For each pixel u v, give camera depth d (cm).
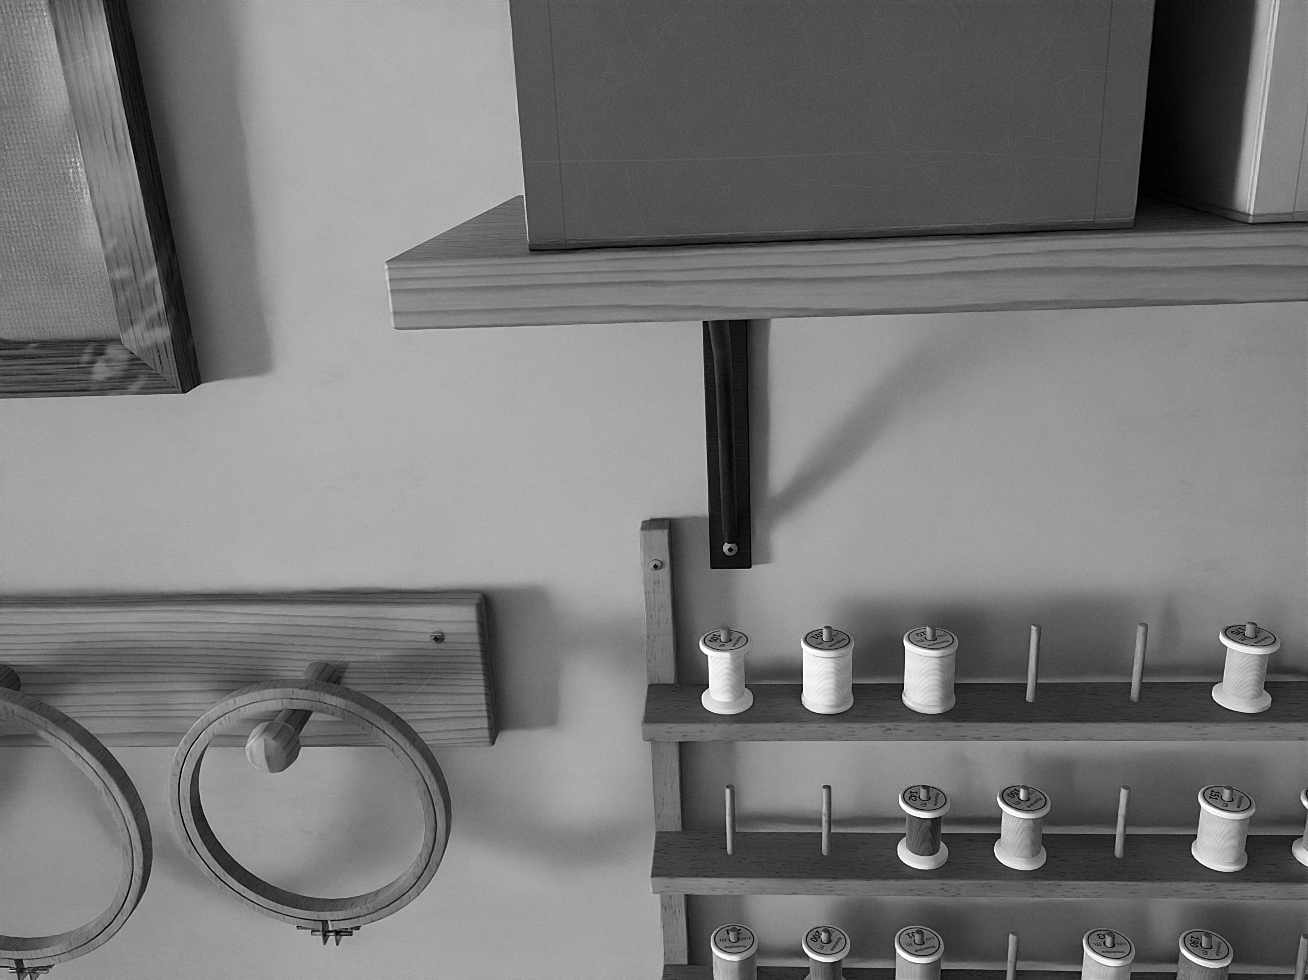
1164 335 55.6
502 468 60.3
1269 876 59.3
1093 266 33.4
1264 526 58.4
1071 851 61.9
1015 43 32.4
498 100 54.1
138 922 72.4
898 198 34.0
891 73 32.9
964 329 56.2
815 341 56.9
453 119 54.5
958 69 32.7
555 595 62.6
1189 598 60.0
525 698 64.9
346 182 55.9
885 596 61.2
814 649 57.4
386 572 62.9
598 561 61.7
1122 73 32.4
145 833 62.8
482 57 53.5
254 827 69.3
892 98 33.1
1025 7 32.0
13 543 63.9
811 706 58.6
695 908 69.0
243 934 72.1
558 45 33.2
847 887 60.7
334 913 63.1
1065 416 57.3
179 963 73.3
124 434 61.2
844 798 65.6
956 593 60.9
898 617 61.6
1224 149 35.2
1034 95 32.8
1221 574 59.5
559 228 35.0
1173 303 33.6
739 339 56.6
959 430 57.9
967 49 32.5
